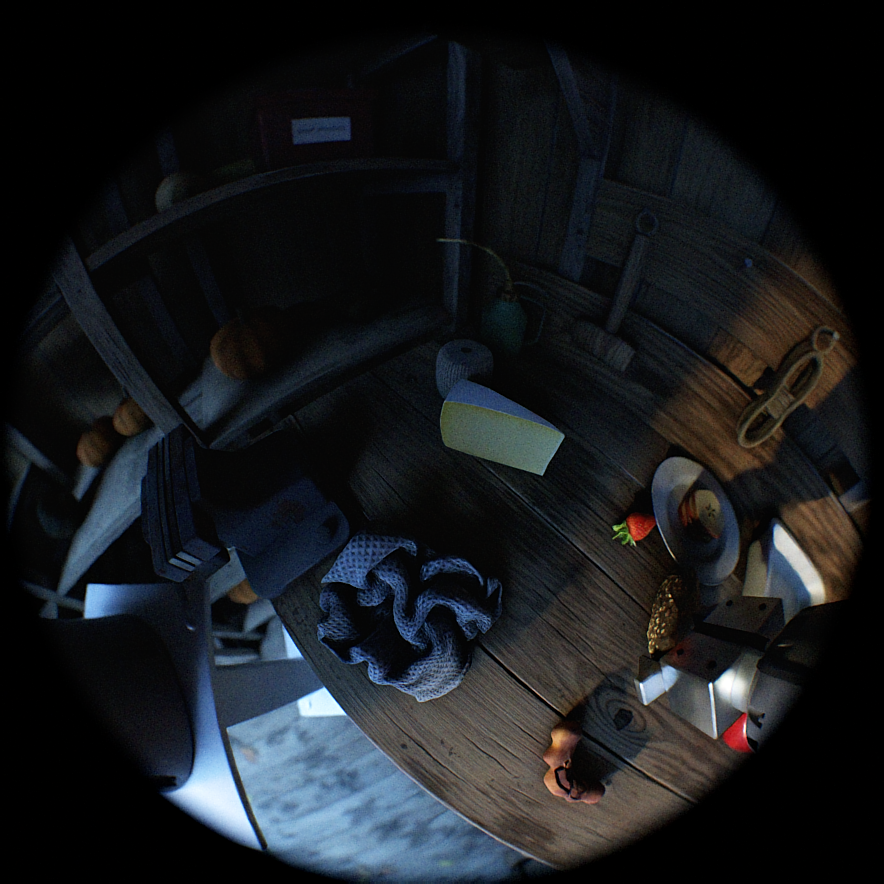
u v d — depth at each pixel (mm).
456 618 195
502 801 101
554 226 327
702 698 68
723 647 81
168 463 157
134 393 187
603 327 298
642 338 288
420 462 311
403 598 188
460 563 204
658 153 124
